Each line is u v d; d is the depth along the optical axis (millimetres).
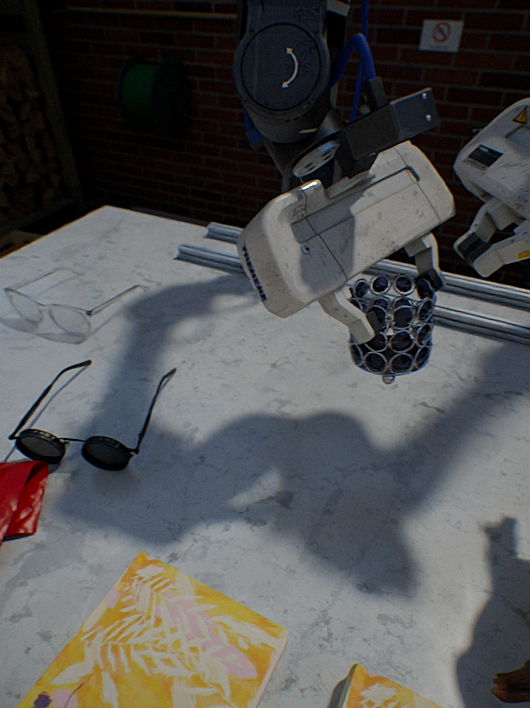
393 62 1988
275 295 326
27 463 435
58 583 379
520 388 564
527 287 2316
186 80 2367
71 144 2988
